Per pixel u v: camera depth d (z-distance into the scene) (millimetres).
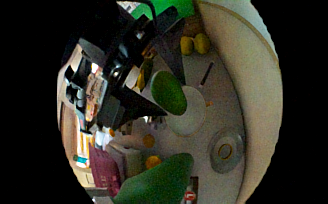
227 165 93
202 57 232
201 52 215
